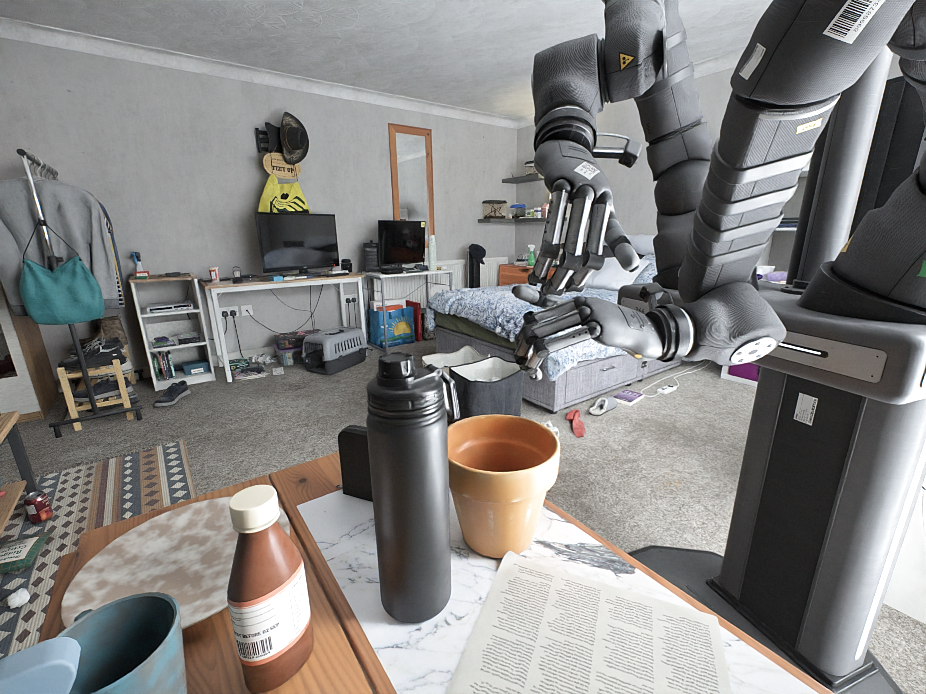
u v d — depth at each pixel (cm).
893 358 43.2
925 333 42.6
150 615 32.9
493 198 494.5
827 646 79.9
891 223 47.4
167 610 32.3
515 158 500.9
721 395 284.0
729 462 203.2
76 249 228.4
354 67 324.8
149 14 244.0
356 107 381.2
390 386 34.7
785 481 83.6
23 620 124.0
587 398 266.7
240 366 348.8
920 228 45.4
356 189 397.2
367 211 408.1
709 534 155.8
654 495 178.7
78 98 277.1
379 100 390.7
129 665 33.0
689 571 107.2
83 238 230.8
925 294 45.2
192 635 39.5
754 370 297.0
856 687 80.1
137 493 183.4
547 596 43.1
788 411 81.6
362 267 417.5
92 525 163.7
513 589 43.9
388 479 35.8
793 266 78.7
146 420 255.7
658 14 45.2
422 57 307.3
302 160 364.3
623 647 37.8
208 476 196.3
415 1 232.3
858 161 60.4
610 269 342.8
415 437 34.6
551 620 40.4
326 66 322.4
